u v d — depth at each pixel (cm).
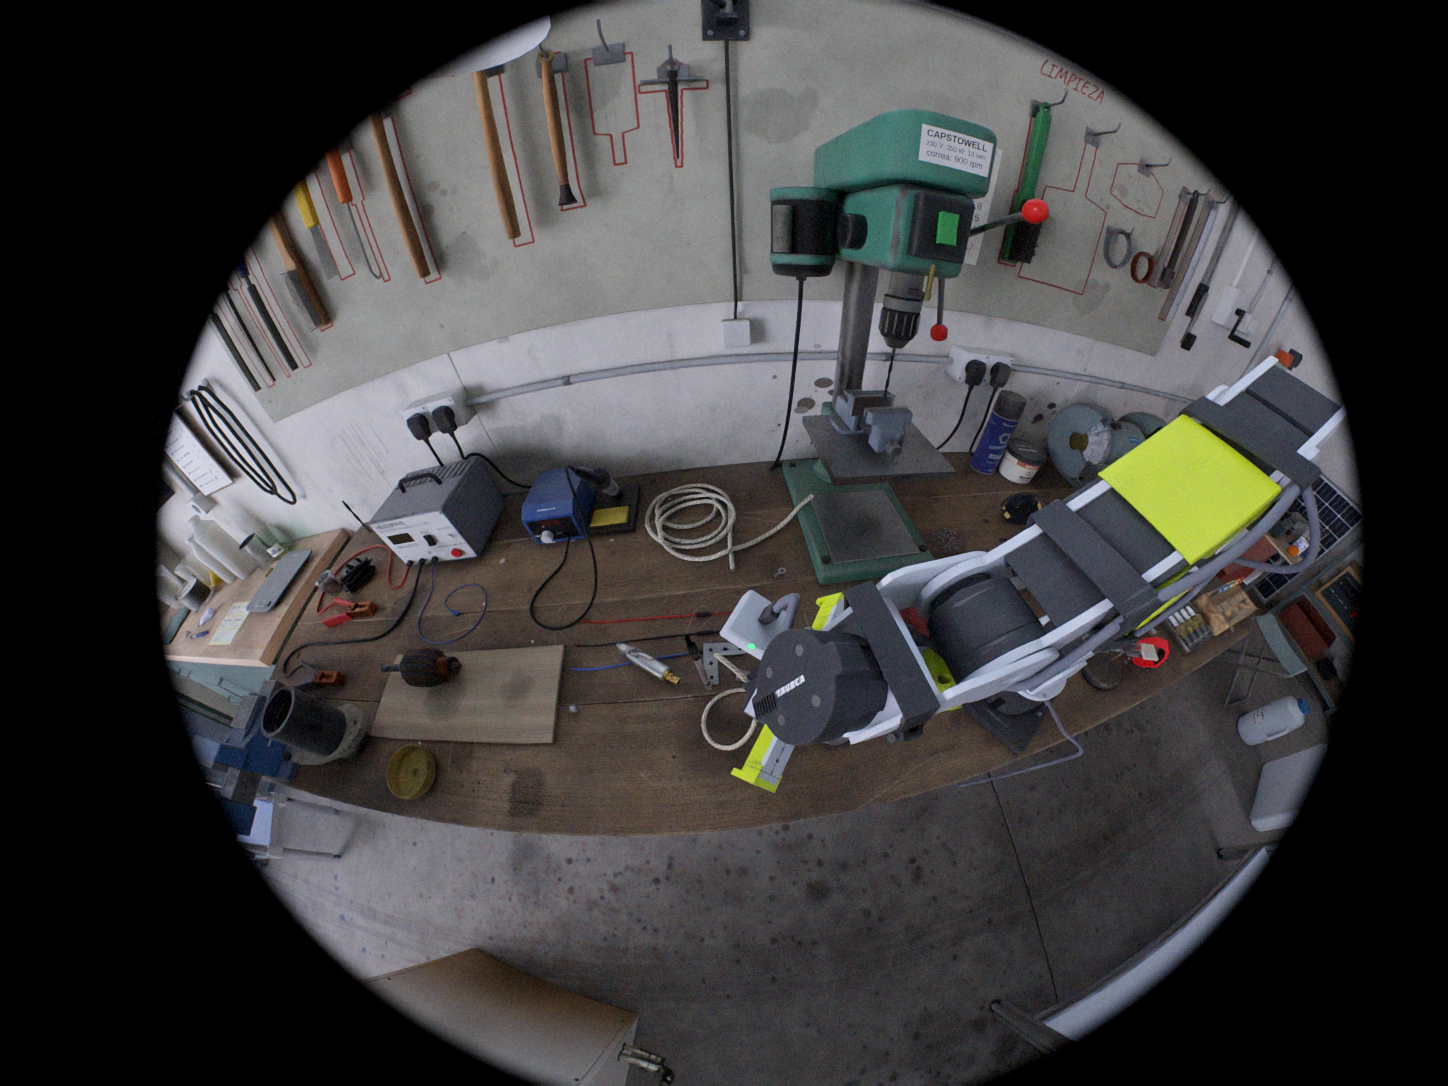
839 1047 48.8
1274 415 9.2
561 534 61.7
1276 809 54.2
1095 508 15.0
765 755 24.2
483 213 31.8
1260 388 9.8
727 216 39.8
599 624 51.7
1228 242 34.2
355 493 63.5
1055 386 70.2
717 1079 41.9
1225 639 43.2
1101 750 103.8
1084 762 102.0
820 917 78.5
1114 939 55.3
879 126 19.3
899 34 18.9
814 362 63.1
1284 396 8.7
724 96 26.3
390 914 60.8
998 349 62.7
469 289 39.6
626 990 60.7
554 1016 44.6
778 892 84.5
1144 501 13.1
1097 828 84.1
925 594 18.8
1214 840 65.5
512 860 84.9
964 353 59.0
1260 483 9.2
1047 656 13.8
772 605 22.3
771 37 20.0
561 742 39.4
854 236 31.0
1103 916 62.2
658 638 50.2
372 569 57.6
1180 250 35.7
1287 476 7.9
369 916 57.5
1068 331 56.2
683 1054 47.4
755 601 23.9
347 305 33.5
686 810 34.8
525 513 58.0
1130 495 13.7
